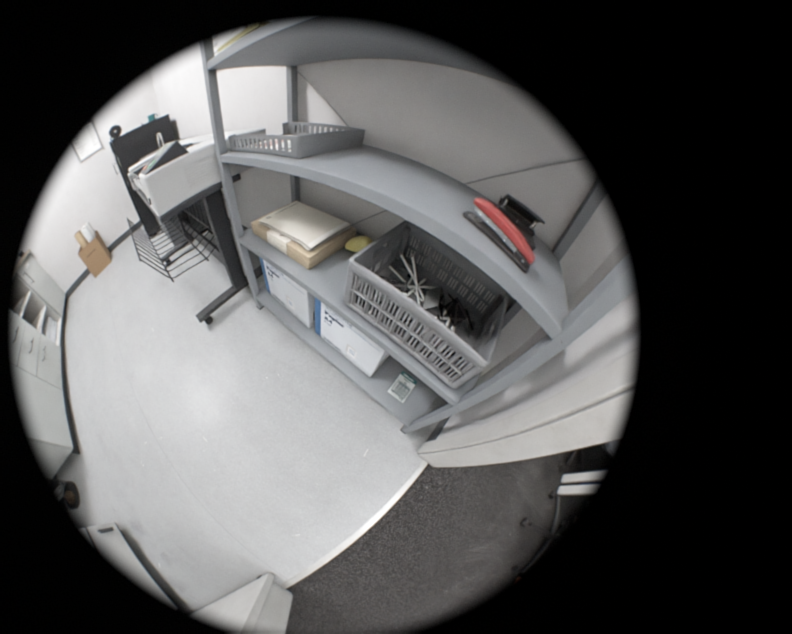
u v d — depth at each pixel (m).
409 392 0.918
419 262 0.706
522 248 0.223
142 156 1.007
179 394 0.994
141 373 1.029
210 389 1.023
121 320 1.215
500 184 0.341
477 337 0.605
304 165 0.376
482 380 0.789
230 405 0.990
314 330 1.063
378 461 0.877
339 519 0.731
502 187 0.342
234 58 0.188
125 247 1.721
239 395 1.018
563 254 0.278
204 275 1.403
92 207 1.144
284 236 0.739
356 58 0.251
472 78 0.162
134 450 0.786
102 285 1.428
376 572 0.550
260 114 0.632
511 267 0.243
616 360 0.113
